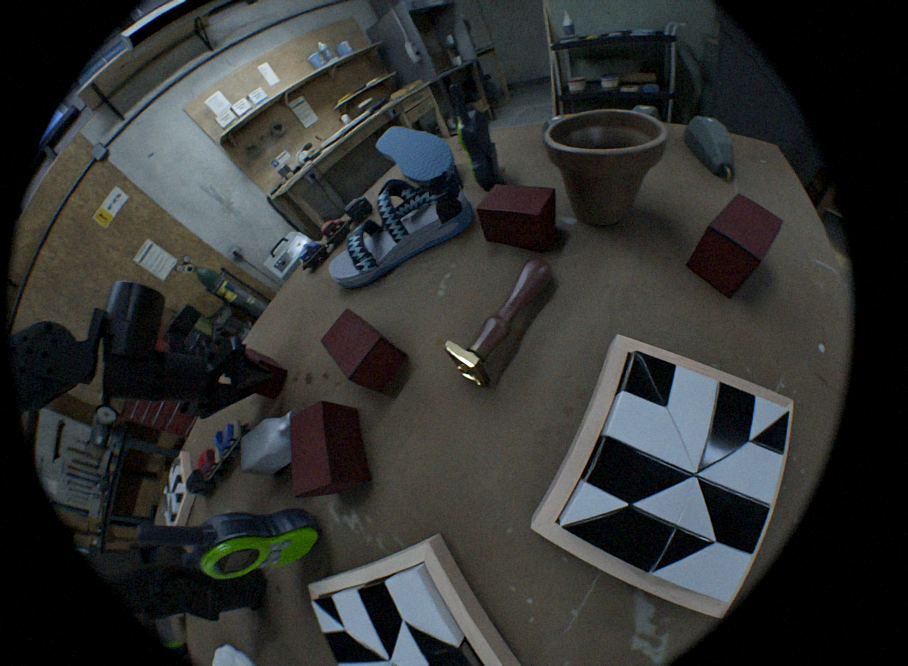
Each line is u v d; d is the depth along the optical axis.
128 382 0.117
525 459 0.142
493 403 0.174
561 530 0.094
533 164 0.325
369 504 0.168
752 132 0.331
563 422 0.144
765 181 0.117
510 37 2.561
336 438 0.176
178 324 0.196
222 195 1.396
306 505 0.189
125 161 0.749
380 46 1.663
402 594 0.096
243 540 0.101
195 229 1.325
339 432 0.184
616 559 0.072
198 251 1.393
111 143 0.615
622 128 0.162
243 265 1.710
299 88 1.443
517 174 0.327
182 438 1.378
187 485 0.232
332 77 1.567
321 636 0.101
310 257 0.449
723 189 0.150
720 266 0.113
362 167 2.233
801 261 0.075
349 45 1.400
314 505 0.186
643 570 0.057
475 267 0.260
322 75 1.514
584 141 0.193
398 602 0.093
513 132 0.426
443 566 0.108
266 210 1.707
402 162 0.405
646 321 0.148
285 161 1.651
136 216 0.949
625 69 0.936
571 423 0.141
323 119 1.723
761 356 0.085
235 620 0.119
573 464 0.112
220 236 1.492
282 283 2.034
